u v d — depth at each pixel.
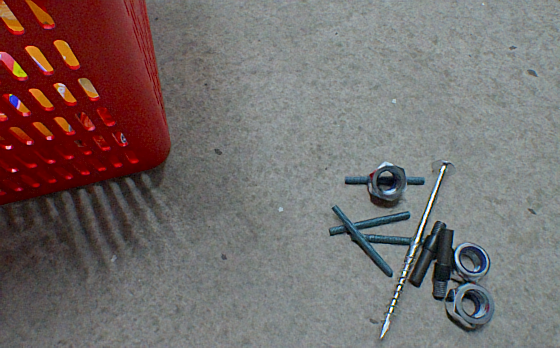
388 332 0.303
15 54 0.207
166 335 0.302
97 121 0.278
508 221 0.341
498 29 0.435
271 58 0.418
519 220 0.341
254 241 0.334
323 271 0.323
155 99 0.309
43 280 0.320
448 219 0.342
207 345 0.299
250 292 0.316
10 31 0.195
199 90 0.400
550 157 0.367
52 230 0.338
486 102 0.394
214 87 0.402
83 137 0.290
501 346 0.298
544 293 0.315
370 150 0.371
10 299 0.314
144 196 0.351
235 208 0.346
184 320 0.307
